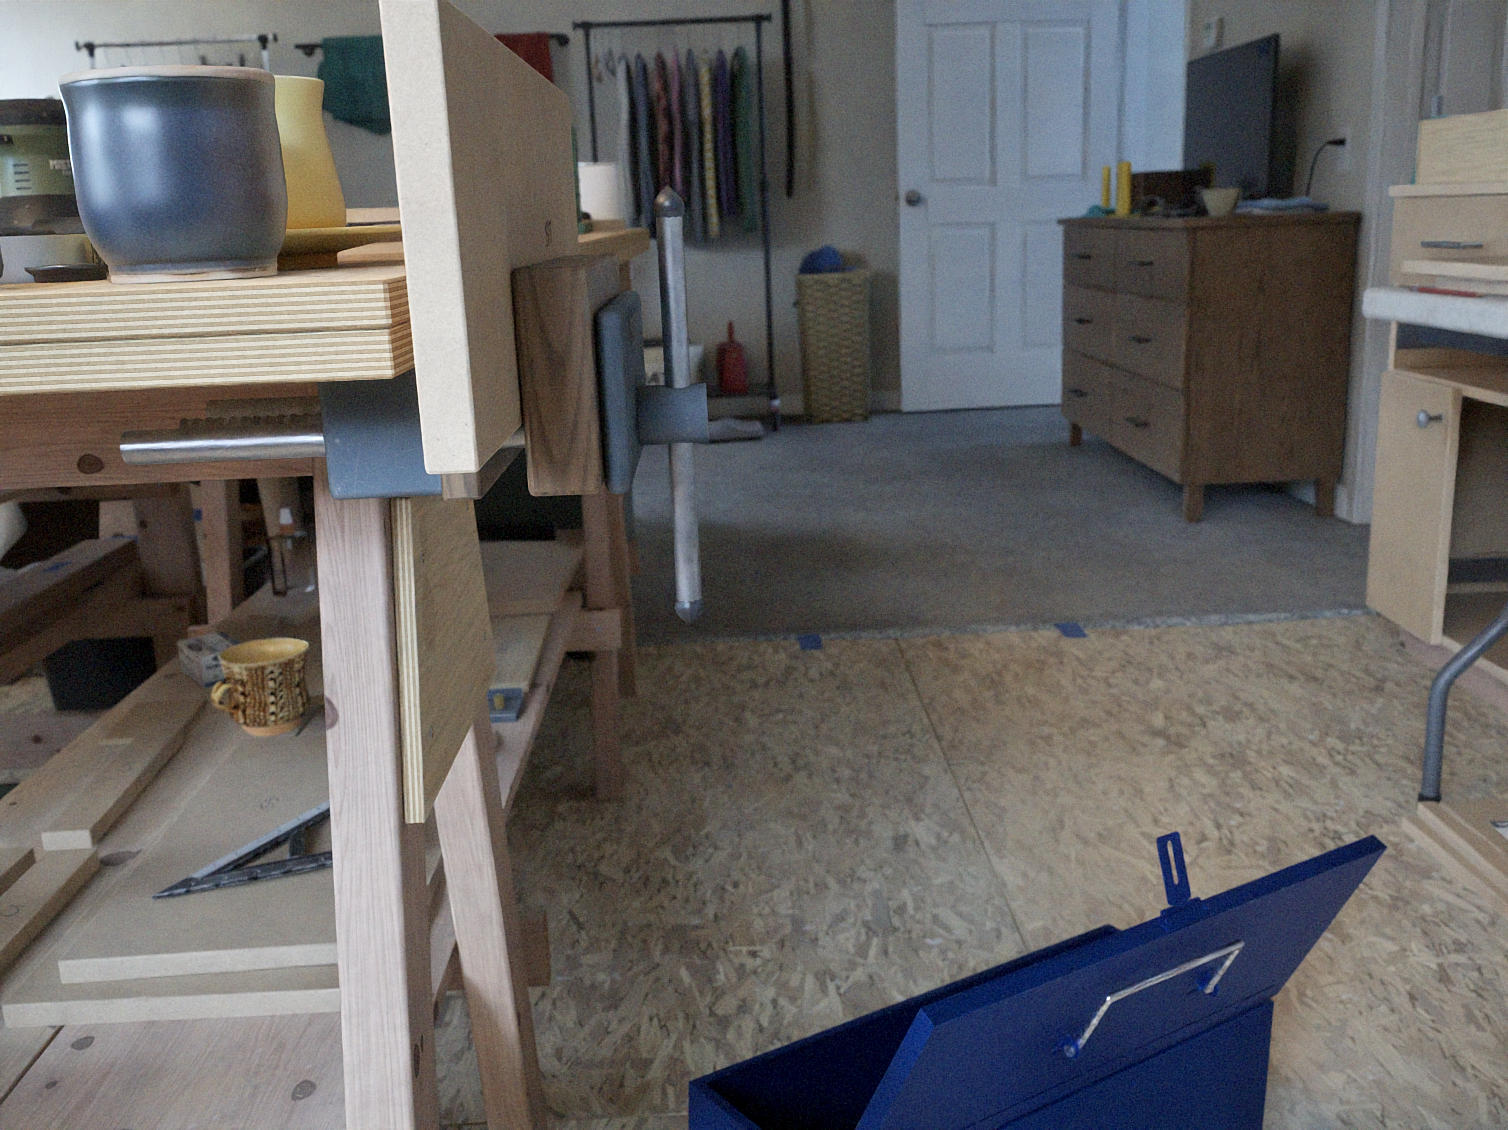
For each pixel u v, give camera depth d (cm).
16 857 127.4
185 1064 97.8
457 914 108.7
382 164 601.7
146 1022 103.2
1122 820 204.1
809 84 594.3
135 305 52.7
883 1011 122.2
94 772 152.2
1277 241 369.0
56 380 53.4
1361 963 163.8
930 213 594.6
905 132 586.0
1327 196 389.1
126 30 586.4
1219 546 360.6
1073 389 495.9
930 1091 92.2
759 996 162.2
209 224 56.5
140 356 53.3
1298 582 324.4
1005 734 239.1
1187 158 457.4
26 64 588.7
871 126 602.4
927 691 261.9
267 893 114.3
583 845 203.3
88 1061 98.6
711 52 593.7
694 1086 110.3
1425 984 158.9
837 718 249.9
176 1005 103.0
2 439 84.8
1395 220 253.6
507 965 111.3
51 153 132.2
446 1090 147.0
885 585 336.8
